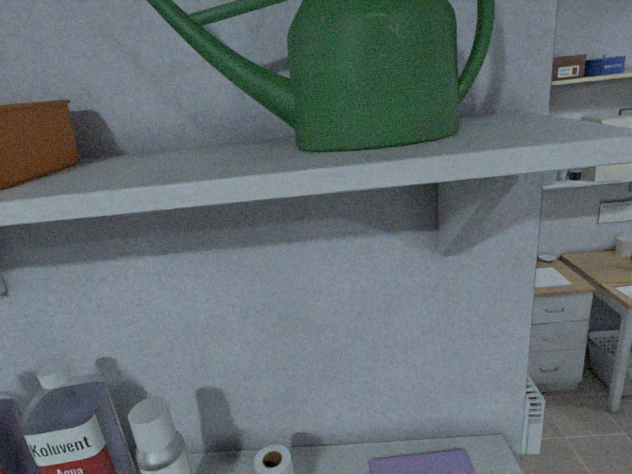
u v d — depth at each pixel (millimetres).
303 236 562
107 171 409
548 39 471
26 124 401
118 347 632
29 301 609
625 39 2447
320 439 684
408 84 339
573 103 2577
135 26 479
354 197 541
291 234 561
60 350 637
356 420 668
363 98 342
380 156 325
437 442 666
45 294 604
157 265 583
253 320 609
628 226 2839
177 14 363
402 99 342
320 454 670
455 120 372
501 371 628
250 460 674
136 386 657
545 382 2712
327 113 355
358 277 581
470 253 564
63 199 322
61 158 452
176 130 518
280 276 584
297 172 310
